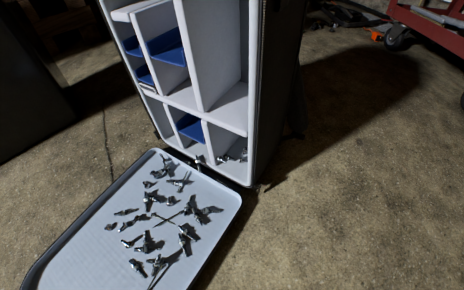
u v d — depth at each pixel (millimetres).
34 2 694
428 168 370
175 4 164
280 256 286
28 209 337
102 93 588
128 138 455
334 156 402
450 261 252
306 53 710
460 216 296
